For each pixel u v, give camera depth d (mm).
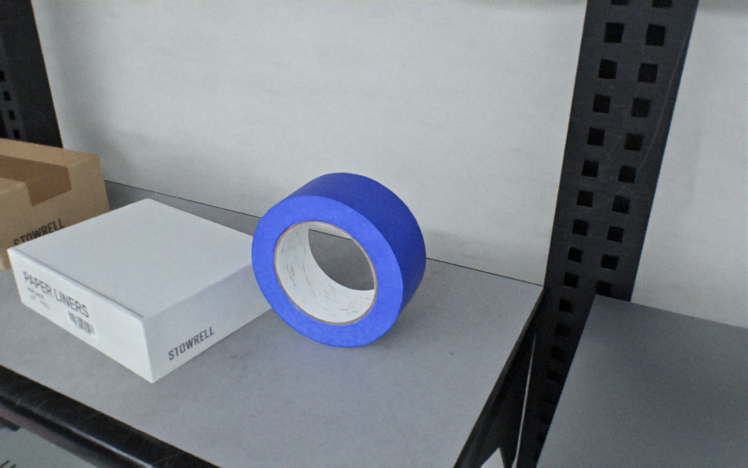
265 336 454
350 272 542
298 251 460
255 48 741
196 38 777
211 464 343
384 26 652
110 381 406
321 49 699
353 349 440
